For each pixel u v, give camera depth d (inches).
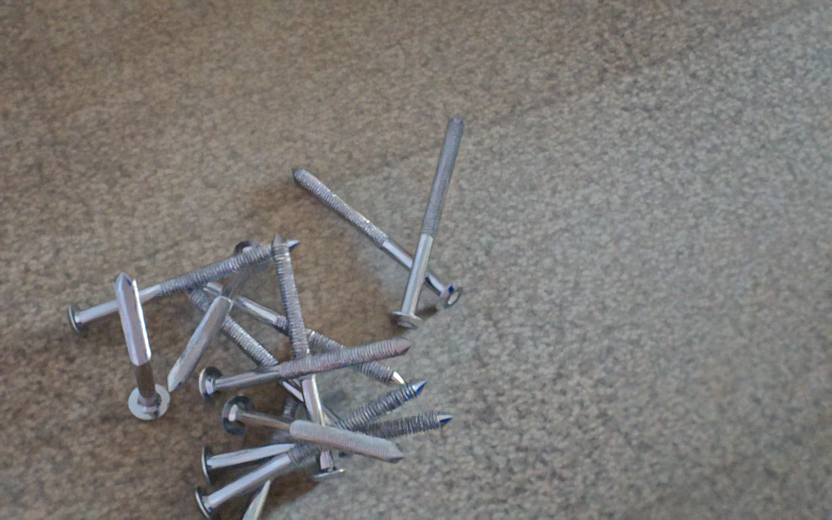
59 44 26.82
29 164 25.28
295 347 22.13
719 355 24.00
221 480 22.22
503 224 25.20
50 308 23.71
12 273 24.03
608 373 23.68
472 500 22.30
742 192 25.90
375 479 22.39
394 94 26.66
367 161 25.77
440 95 26.71
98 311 23.11
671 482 22.67
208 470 21.83
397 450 19.84
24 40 26.82
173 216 24.86
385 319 23.99
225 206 25.04
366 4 27.85
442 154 24.45
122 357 23.29
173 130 25.88
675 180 25.96
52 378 23.01
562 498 22.41
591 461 22.79
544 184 25.73
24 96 26.10
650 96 27.01
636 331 24.16
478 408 23.18
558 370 23.66
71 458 22.27
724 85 27.27
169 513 21.88
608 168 26.02
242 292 24.11
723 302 24.59
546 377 23.57
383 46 27.29
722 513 22.44
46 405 22.74
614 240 25.15
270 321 23.26
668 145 26.39
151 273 24.20
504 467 22.64
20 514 21.72
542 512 22.26
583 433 23.05
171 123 25.97
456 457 22.68
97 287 23.99
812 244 25.37
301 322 22.23
